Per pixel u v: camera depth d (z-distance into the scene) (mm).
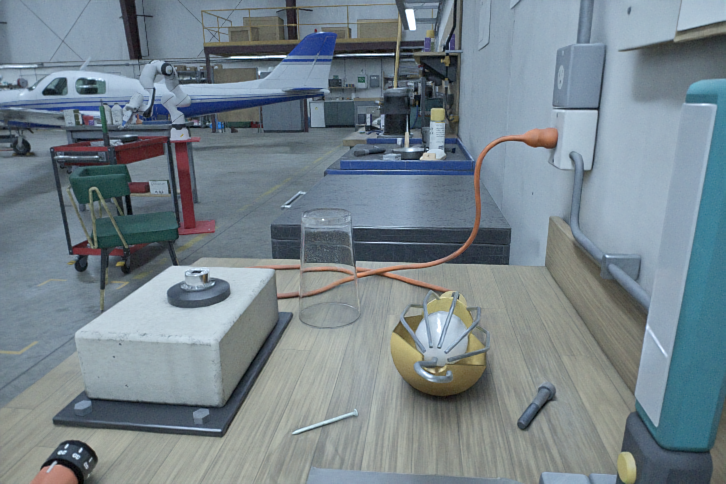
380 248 1060
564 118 701
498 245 1029
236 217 5165
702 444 239
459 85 3459
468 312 582
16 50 19654
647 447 252
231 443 451
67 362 590
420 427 470
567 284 752
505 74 1516
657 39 469
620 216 615
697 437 238
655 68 527
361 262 924
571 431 460
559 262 799
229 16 18368
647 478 250
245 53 15880
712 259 213
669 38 445
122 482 406
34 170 8652
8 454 438
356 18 17877
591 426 467
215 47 15408
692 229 216
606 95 670
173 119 4430
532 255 1100
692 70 453
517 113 1312
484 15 2061
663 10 457
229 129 17613
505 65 1519
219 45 15378
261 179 7395
